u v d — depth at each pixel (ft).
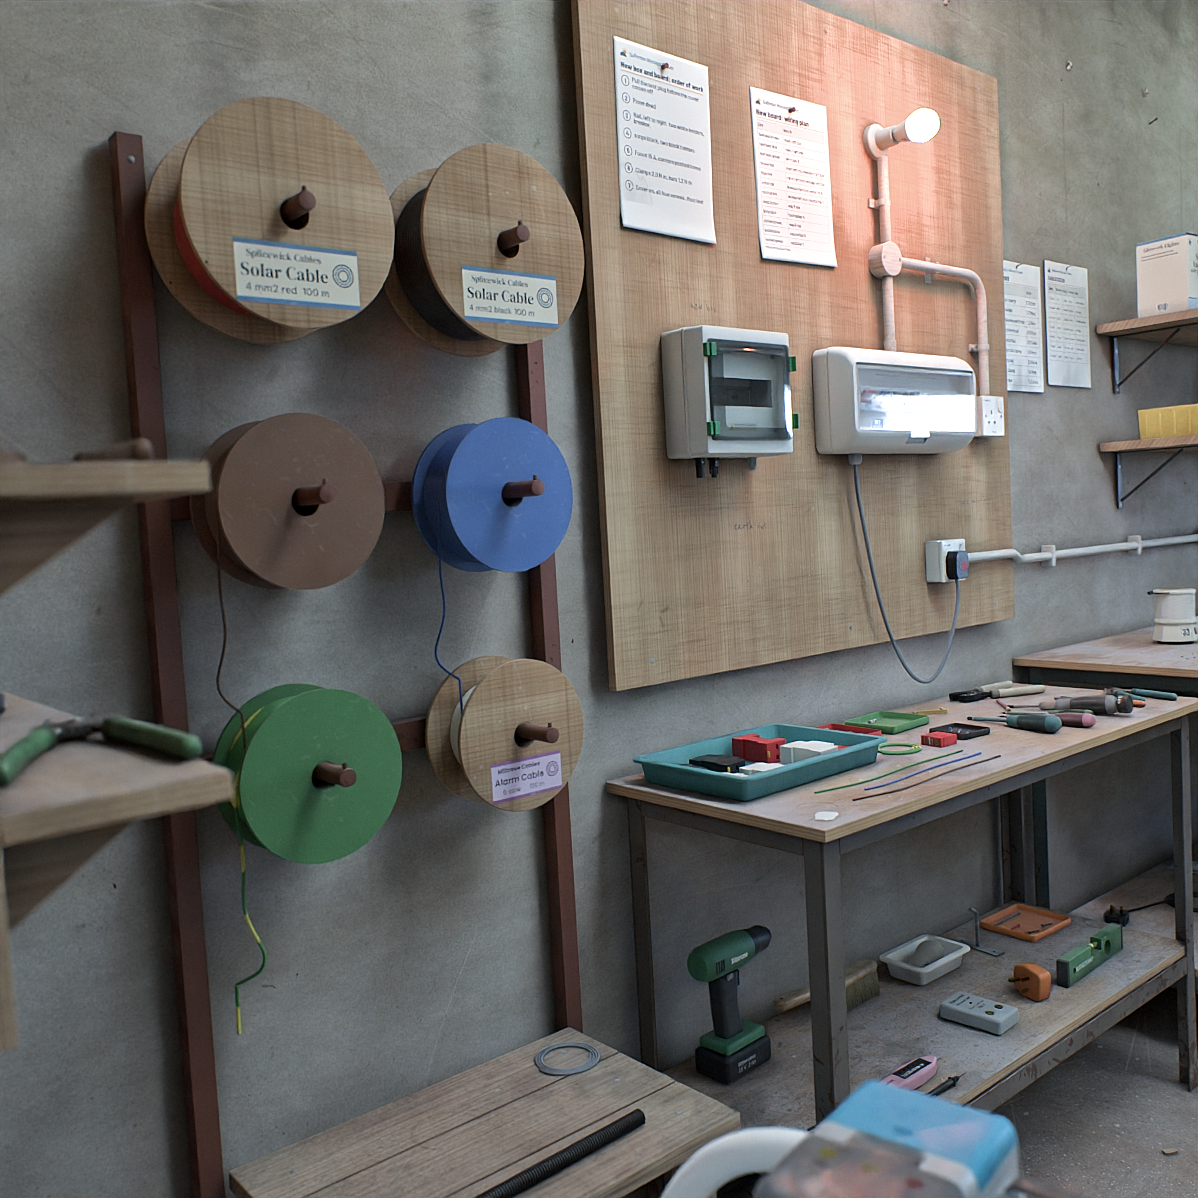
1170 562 10.336
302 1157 4.566
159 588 4.328
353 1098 5.012
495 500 4.908
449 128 5.286
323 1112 4.919
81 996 4.269
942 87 7.647
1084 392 9.265
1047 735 6.466
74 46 4.222
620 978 6.034
